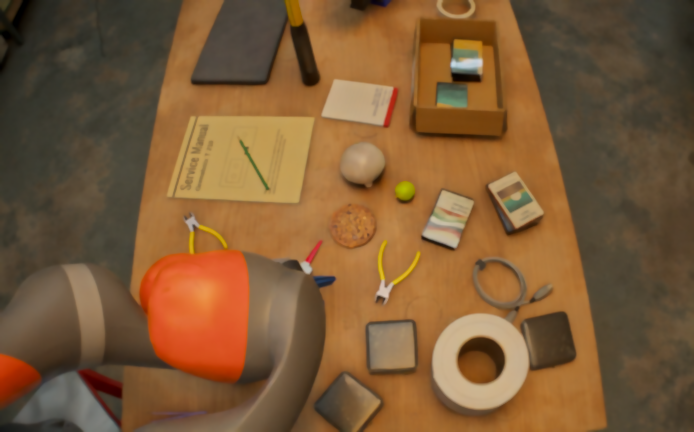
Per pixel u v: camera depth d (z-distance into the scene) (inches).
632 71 85.88
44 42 105.11
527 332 36.42
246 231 42.76
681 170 76.42
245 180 44.59
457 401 31.64
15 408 68.21
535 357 35.55
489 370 36.27
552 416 34.28
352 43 50.74
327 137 46.03
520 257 39.75
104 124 90.84
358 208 42.37
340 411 35.20
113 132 89.69
